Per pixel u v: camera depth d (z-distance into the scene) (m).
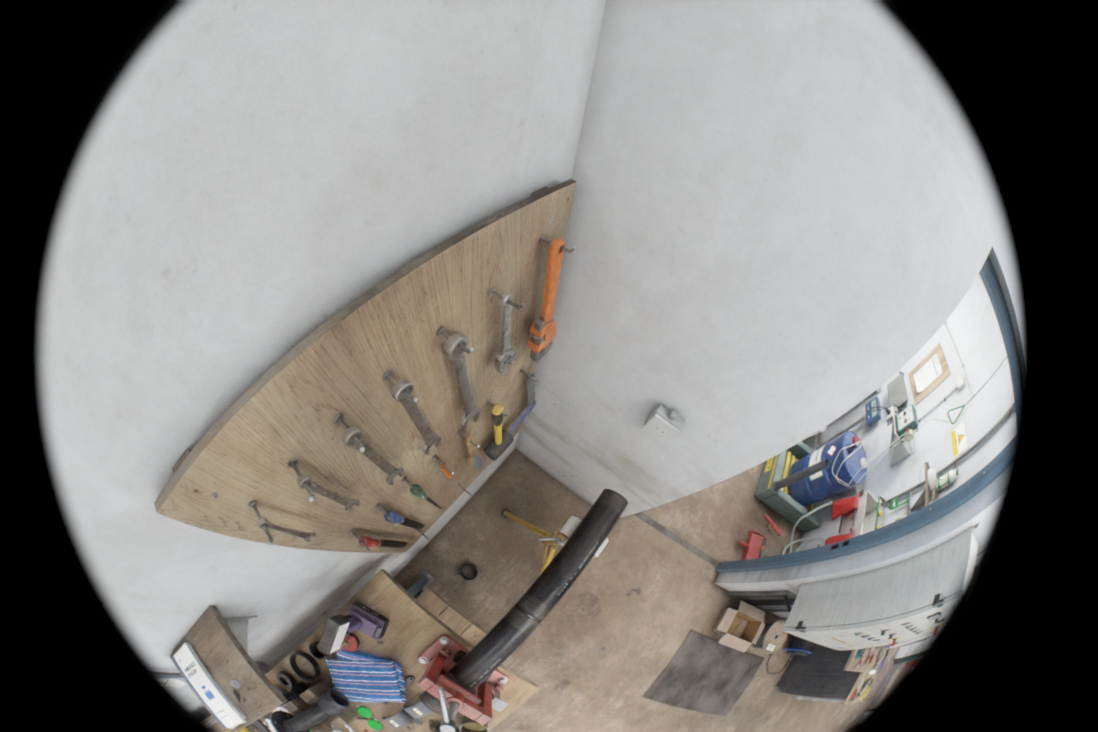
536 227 0.493
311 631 0.718
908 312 0.225
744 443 0.663
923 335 0.208
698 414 0.722
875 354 0.310
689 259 0.504
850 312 0.324
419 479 0.715
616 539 1.595
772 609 1.129
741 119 0.288
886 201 0.185
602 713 0.887
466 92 0.255
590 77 0.378
